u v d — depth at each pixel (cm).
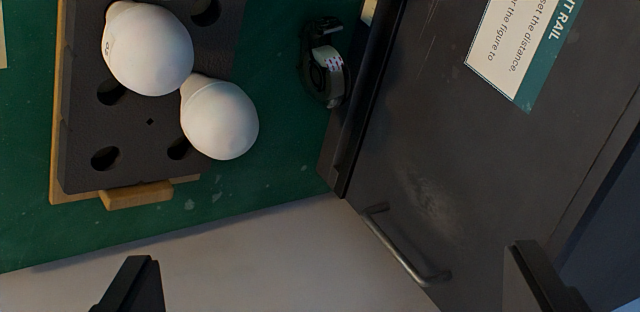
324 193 98.4
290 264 86.2
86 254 80.4
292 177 87.5
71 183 65.2
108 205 68.4
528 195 61.1
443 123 68.4
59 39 58.0
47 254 73.4
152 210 77.7
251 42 70.2
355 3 74.5
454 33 64.9
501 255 65.2
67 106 60.2
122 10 52.1
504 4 59.4
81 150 63.4
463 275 70.1
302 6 70.9
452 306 72.3
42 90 61.0
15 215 68.0
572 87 55.4
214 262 83.7
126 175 68.2
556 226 59.3
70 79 58.3
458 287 71.0
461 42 64.4
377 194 79.6
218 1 61.9
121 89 63.3
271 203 88.5
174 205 79.1
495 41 61.0
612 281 72.7
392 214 77.9
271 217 92.1
